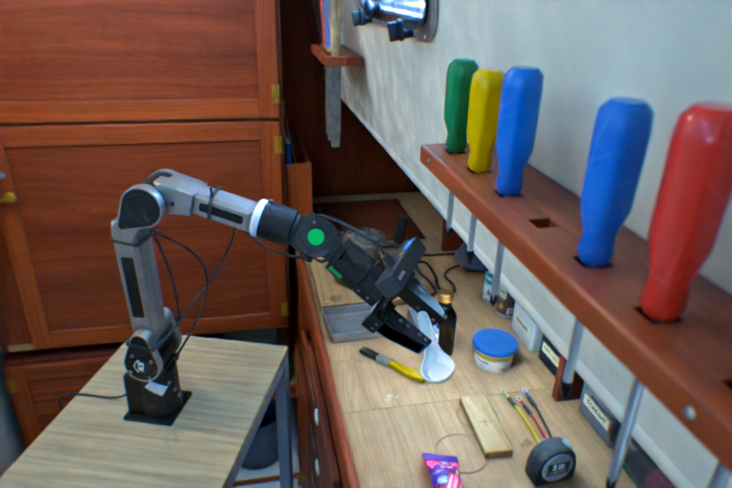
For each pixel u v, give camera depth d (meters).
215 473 0.901
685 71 0.296
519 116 0.394
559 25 0.405
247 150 1.459
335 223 1.832
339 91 1.198
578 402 1.078
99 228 1.467
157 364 0.938
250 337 2.058
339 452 0.954
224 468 0.911
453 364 0.781
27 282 1.484
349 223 1.835
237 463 0.945
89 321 1.570
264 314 1.667
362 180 2.083
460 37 0.601
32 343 1.577
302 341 1.631
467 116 0.509
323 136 1.985
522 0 0.449
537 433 1.002
